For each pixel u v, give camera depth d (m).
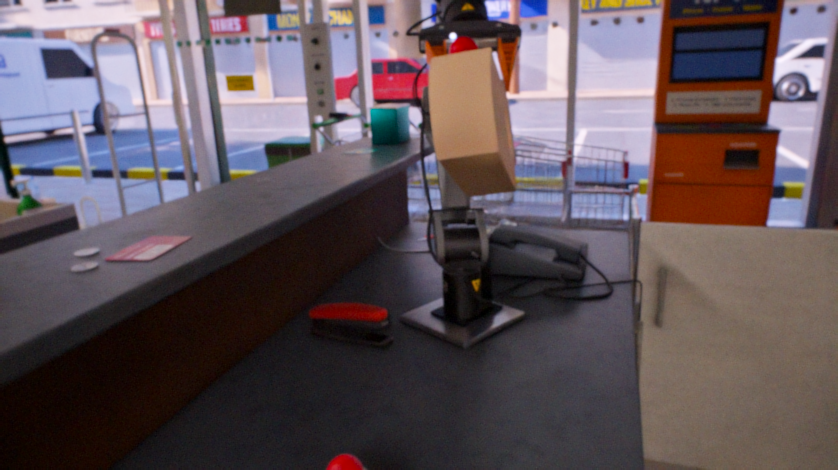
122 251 0.641
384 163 1.147
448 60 0.537
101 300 0.508
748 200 2.617
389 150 1.316
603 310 1.004
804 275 1.359
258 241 0.713
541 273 1.146
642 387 1.557
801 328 1.394
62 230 1.864
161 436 0.705
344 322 0.926
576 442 0.664
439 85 0.523
